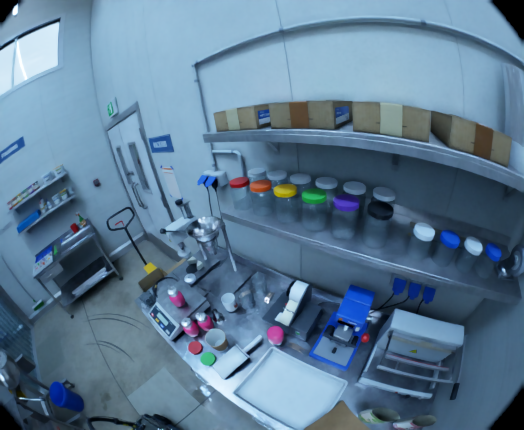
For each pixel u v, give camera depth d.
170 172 1.543
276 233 0.689
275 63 0.624
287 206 0.798
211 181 1.080
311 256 1.040
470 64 0.198
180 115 1.115
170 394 1.182
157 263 2.836
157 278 1.951
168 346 1.652
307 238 0.613
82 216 2.436
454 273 0.352
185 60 0.852
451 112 0.342
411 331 0.529
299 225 0.677
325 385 0.616
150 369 1.397
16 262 1.409
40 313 1.695
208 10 0.593
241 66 0.709
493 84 0.165
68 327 1.681
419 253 0.455
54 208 1.833
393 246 0.507
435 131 0.355
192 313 0.979
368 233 0.580
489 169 0.192
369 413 0.361
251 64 0.679
